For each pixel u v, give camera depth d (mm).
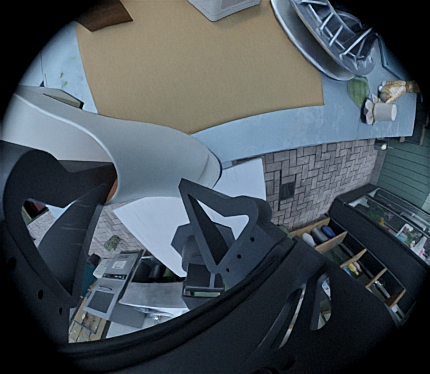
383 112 105
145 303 855
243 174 238
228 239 323
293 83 141
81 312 919
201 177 148
